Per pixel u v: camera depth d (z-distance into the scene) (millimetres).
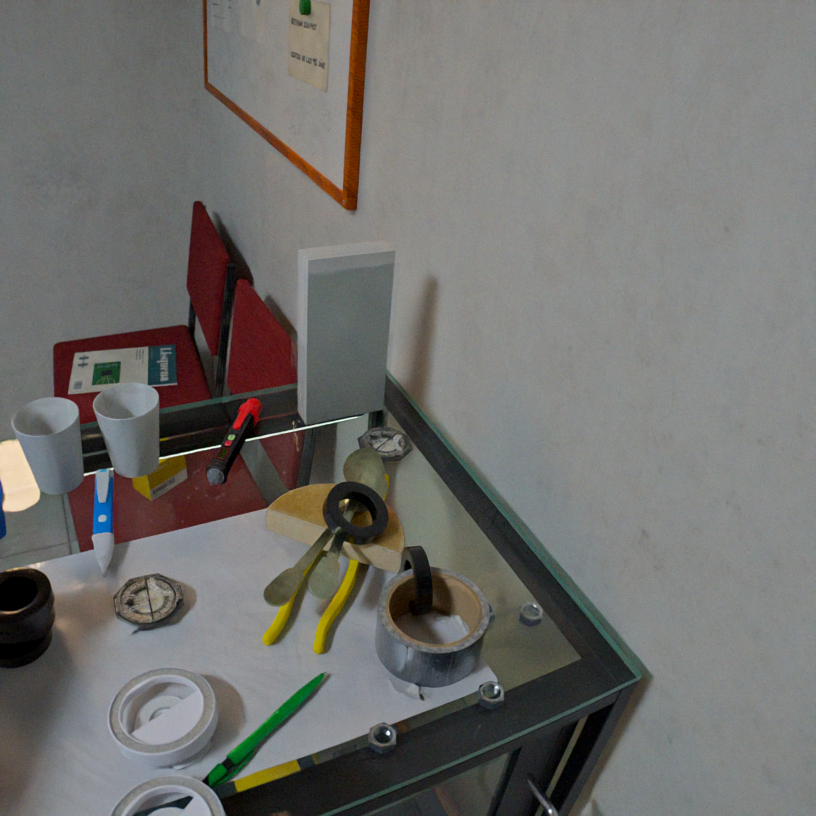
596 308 631
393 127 902
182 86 1825
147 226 2000
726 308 502
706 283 513
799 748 504
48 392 2132
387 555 674
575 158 612
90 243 1947
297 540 701
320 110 1078
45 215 1843
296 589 607
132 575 661
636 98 532
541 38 613
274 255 1483
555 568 772
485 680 608
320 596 604
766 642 522
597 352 642
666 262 545
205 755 524
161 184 1951
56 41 1615
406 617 657
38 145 1734
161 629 615
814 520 465
